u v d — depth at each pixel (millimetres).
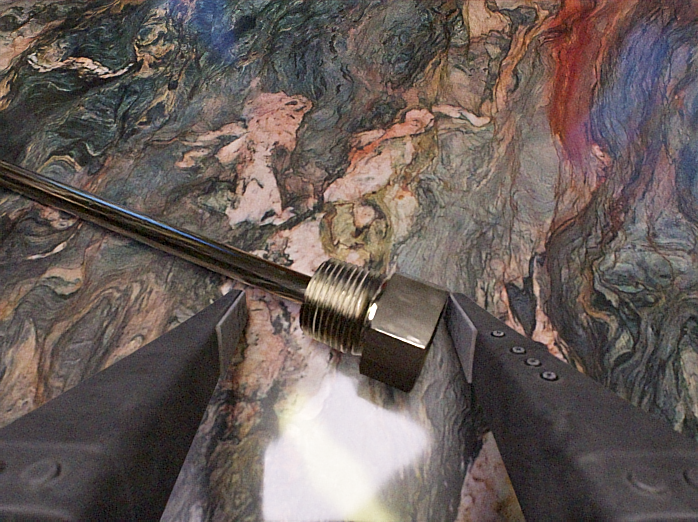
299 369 155
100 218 165
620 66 216
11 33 222
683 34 226
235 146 194
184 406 99
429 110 203
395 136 196
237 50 217
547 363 102
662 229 178
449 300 153
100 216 165
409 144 195
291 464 142
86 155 191
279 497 139
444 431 147
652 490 63
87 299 165
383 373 136
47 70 212
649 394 152
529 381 95
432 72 212
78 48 218
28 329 160
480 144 195
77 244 174
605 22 228
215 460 143
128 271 169
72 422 77
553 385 92
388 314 131
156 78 210
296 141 195
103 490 67
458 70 213
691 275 170
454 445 145
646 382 154
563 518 72
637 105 205
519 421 92
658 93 209
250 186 185
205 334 117
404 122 200
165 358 102
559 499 74
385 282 142
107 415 79
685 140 197
